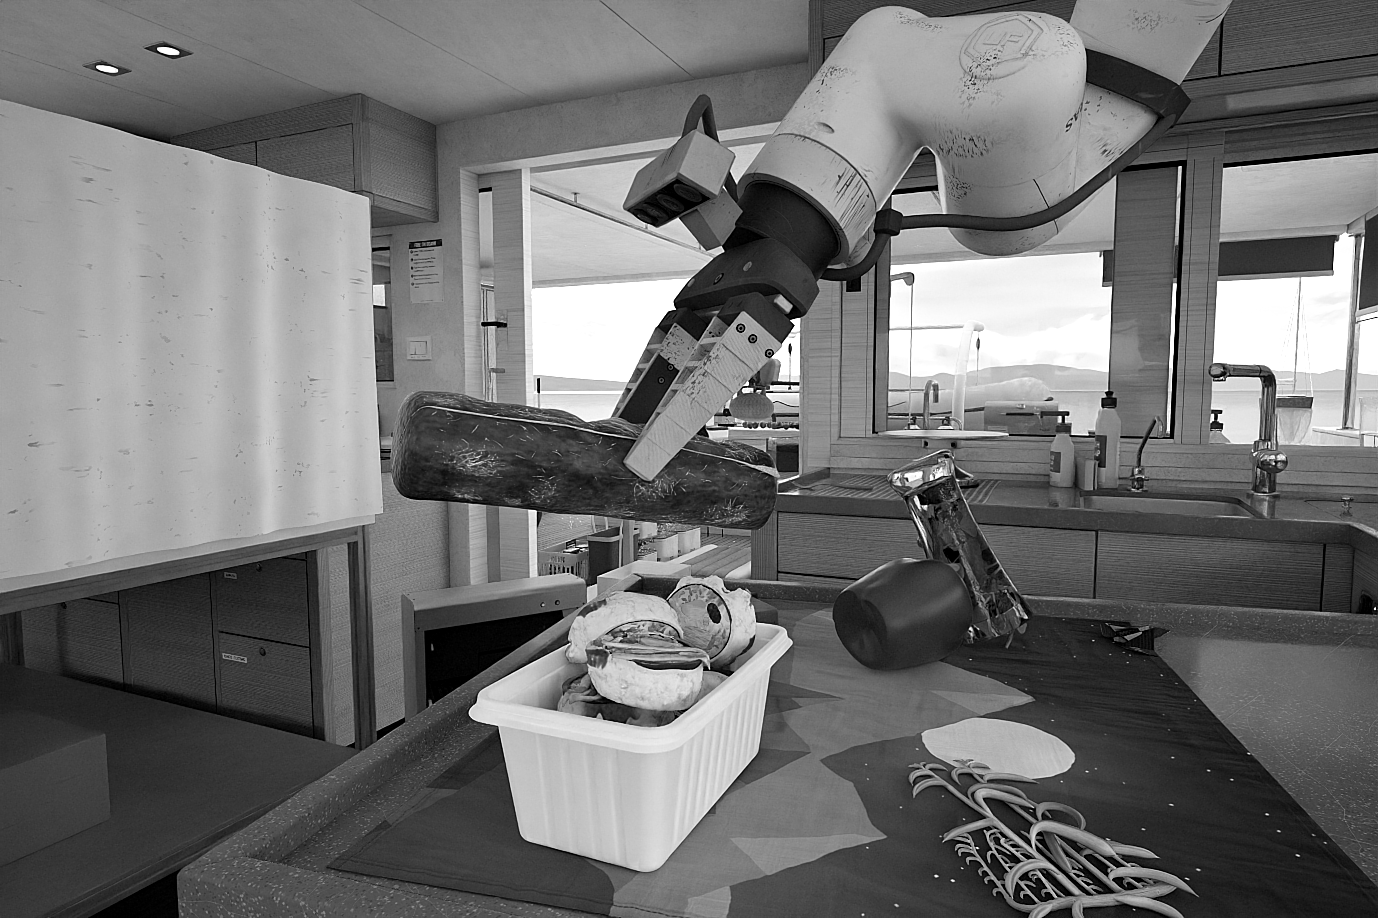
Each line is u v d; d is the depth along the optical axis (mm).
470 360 2825
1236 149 1904
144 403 1573
